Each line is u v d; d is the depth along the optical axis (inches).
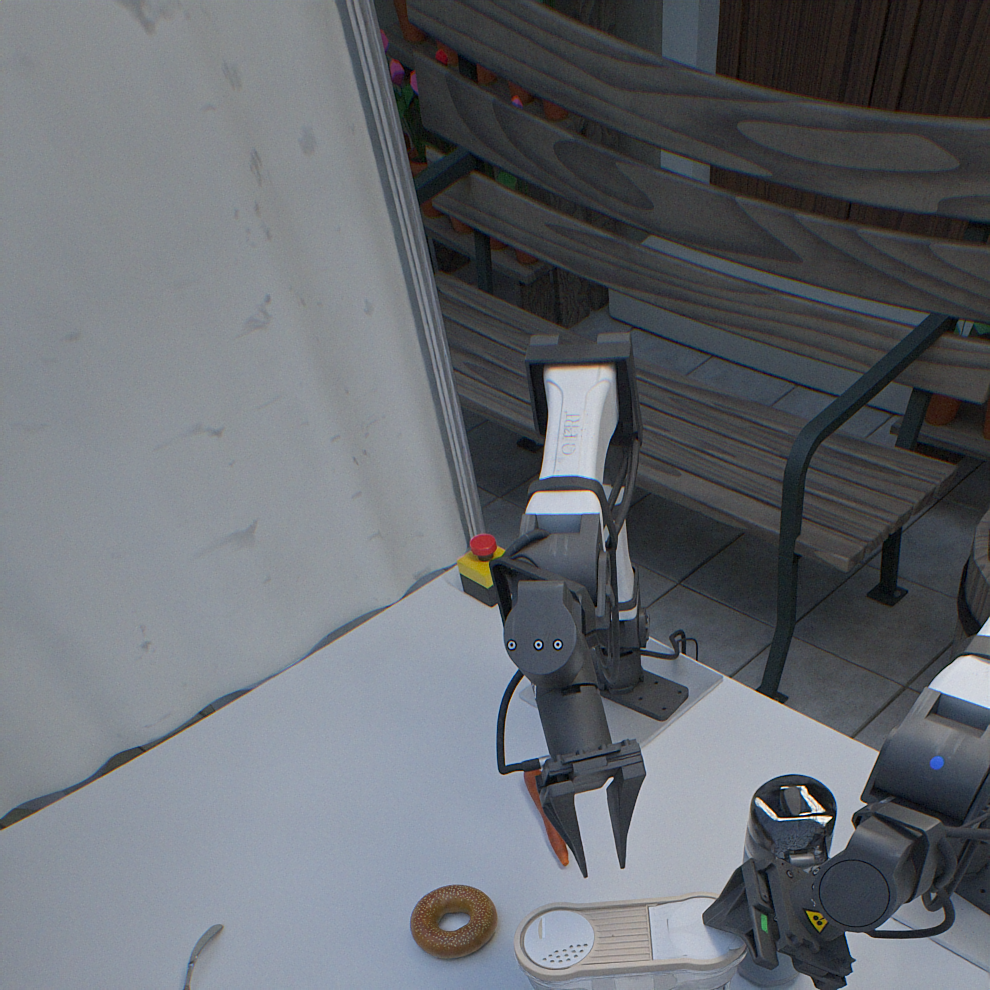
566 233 95.41
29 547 40.25
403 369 48.10
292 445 45.90
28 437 39.06
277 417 44.80
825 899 23.18
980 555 67.33
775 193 132.37
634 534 109.49
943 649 93.32
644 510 112.34
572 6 136.34
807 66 125.31
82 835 44.65
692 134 83.91
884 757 23.47
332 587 51.66
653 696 47.19
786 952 26.37
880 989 36.68
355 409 47.57
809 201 129.95
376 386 47.81
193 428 42.42
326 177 42.65
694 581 103.29
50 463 39.80
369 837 43.55
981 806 22.99
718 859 41.35
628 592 41.24
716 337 130.46
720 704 47.59
